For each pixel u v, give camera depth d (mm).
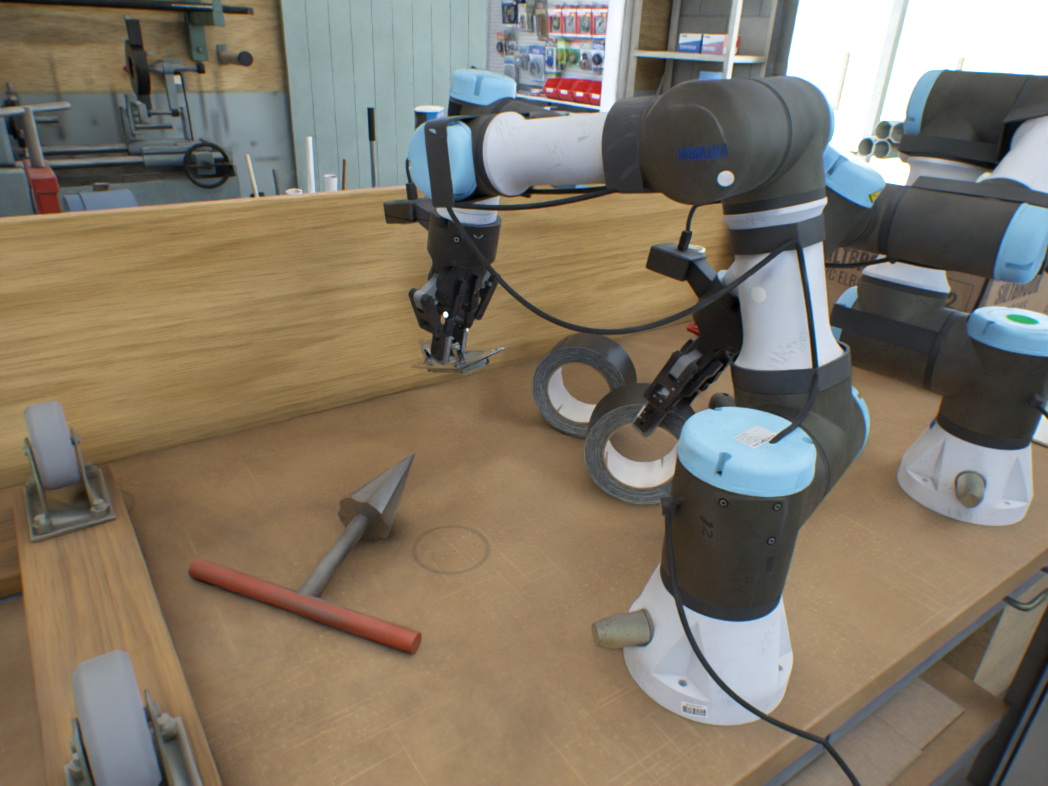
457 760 493
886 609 643
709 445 477
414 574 659
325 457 831
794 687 560
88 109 2750
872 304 796
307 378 905
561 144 518
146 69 2548
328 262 863
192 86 2917
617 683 557
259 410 885
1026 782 1444
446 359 831
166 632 527
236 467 805
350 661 566
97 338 752
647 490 764
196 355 816
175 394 820
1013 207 577
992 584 679
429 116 1417
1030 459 762
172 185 2471
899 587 670
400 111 3384
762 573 491
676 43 4156
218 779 427
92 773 349
